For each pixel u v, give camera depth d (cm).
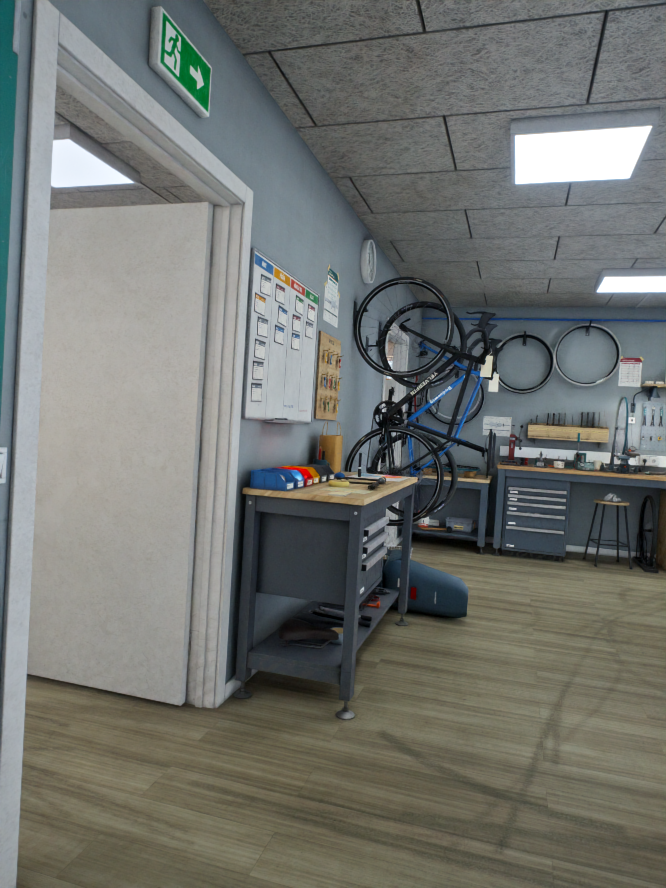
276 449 303.4
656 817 198.8
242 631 265.1
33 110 142.0
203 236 249.7
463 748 235.0
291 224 303.0
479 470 649.3
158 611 256.4
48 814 182.1
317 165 333.6
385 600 358.5
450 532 643.1
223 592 254.0
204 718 246.1
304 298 324.0
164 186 385.7
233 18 220.2
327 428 360.4
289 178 296.6
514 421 680.1
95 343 264.3
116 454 261.7
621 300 618.0
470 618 401.4
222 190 236.3
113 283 261.7
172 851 169.8
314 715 254.3
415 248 484.4
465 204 385.1
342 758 222.7
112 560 262.5
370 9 211.1
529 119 275.5
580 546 660.6
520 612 422.1
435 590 393.4
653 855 180.3
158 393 255.8
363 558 266.1
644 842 186.0
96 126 310.1
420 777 213.5
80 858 165.0
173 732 233.7
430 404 489.3
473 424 692.5
